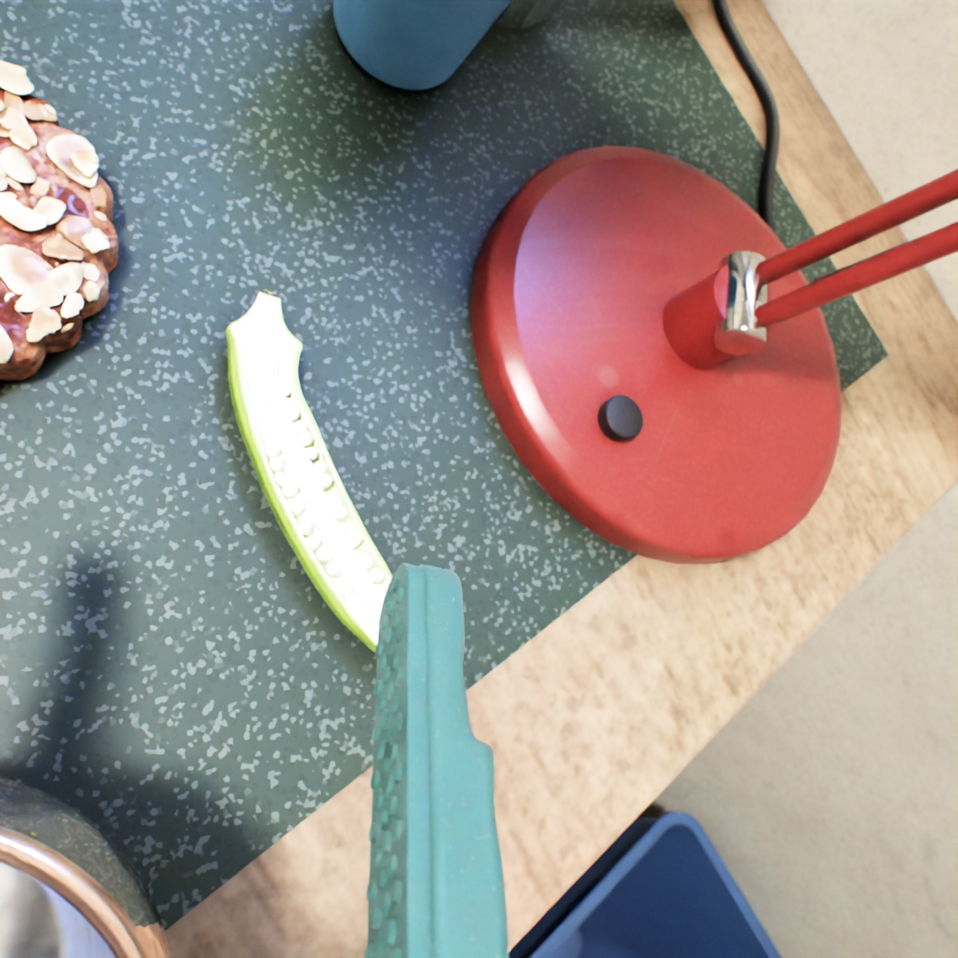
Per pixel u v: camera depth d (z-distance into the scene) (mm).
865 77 418
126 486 231
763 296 287
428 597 144
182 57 274
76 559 220
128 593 224
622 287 305
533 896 251
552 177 310
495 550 276
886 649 576
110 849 147
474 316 294
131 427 235
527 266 291
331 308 273
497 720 261
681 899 824
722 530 299
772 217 378
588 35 364
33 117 229
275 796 226
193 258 257
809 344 346
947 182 238
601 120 354
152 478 234
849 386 379
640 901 886
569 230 304
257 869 220
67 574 218
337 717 239
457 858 112
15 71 232
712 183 347
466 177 313
